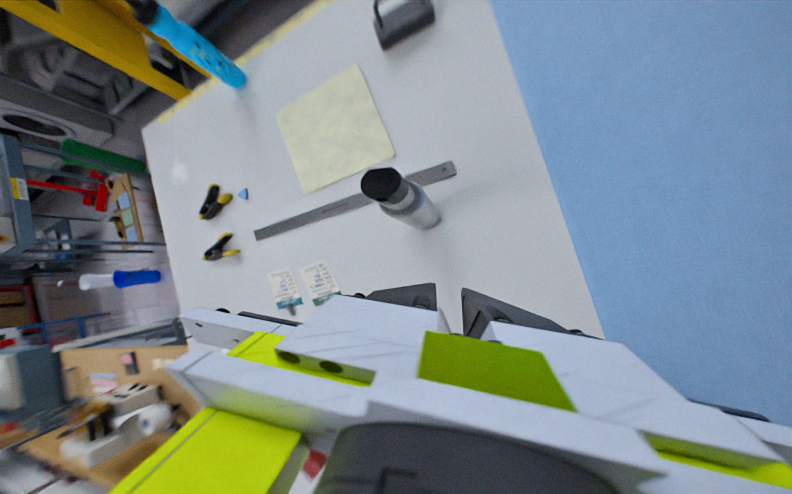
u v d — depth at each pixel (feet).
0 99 6.291
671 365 0.984
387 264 1.463
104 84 7.633
